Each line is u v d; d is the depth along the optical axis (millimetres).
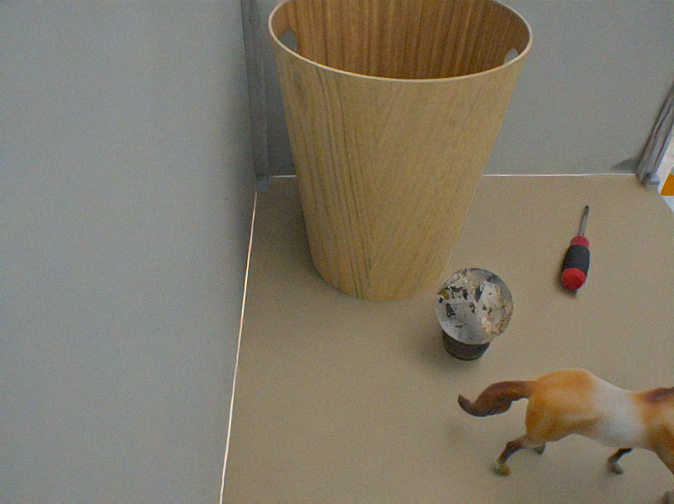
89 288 229
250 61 763
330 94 521
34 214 184
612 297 730
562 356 661
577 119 860
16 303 173
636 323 699
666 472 561
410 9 693
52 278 197
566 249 795
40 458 187
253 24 732
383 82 493
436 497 538
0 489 163
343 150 560
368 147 546
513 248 794
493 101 540
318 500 534
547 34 775
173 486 359
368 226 624
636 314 710
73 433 212
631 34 780
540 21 764
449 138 543
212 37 513
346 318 695
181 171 388
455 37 687
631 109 853
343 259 680
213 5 519
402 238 634
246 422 591
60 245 203
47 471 192
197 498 430
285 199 863
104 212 246
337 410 603
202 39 466
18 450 173
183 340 389
